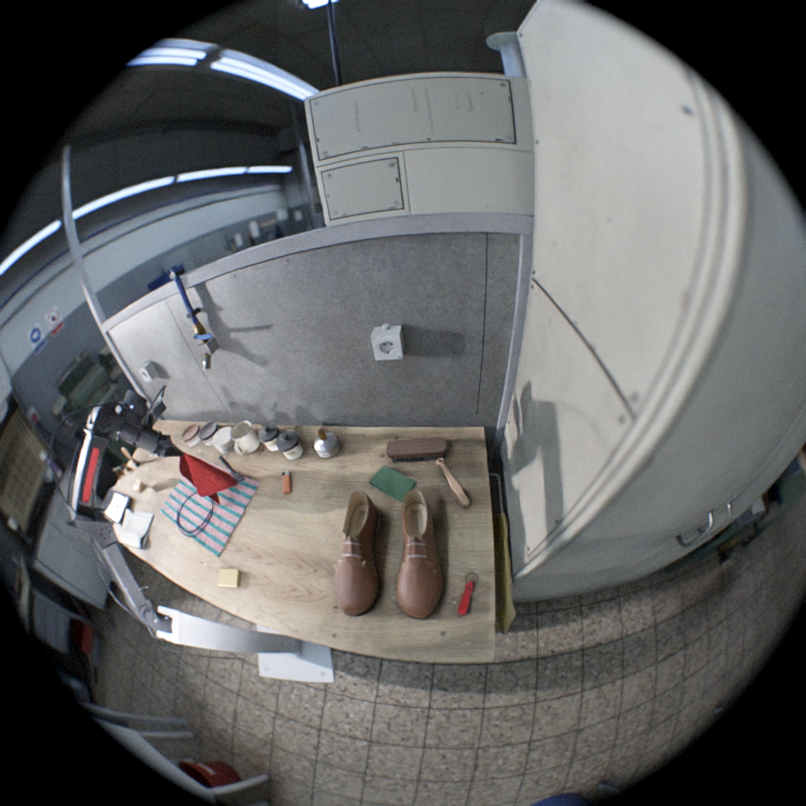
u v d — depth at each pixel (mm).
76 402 1040
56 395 964
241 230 3414
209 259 2268
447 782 342
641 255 159
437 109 323
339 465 784
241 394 901
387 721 673
